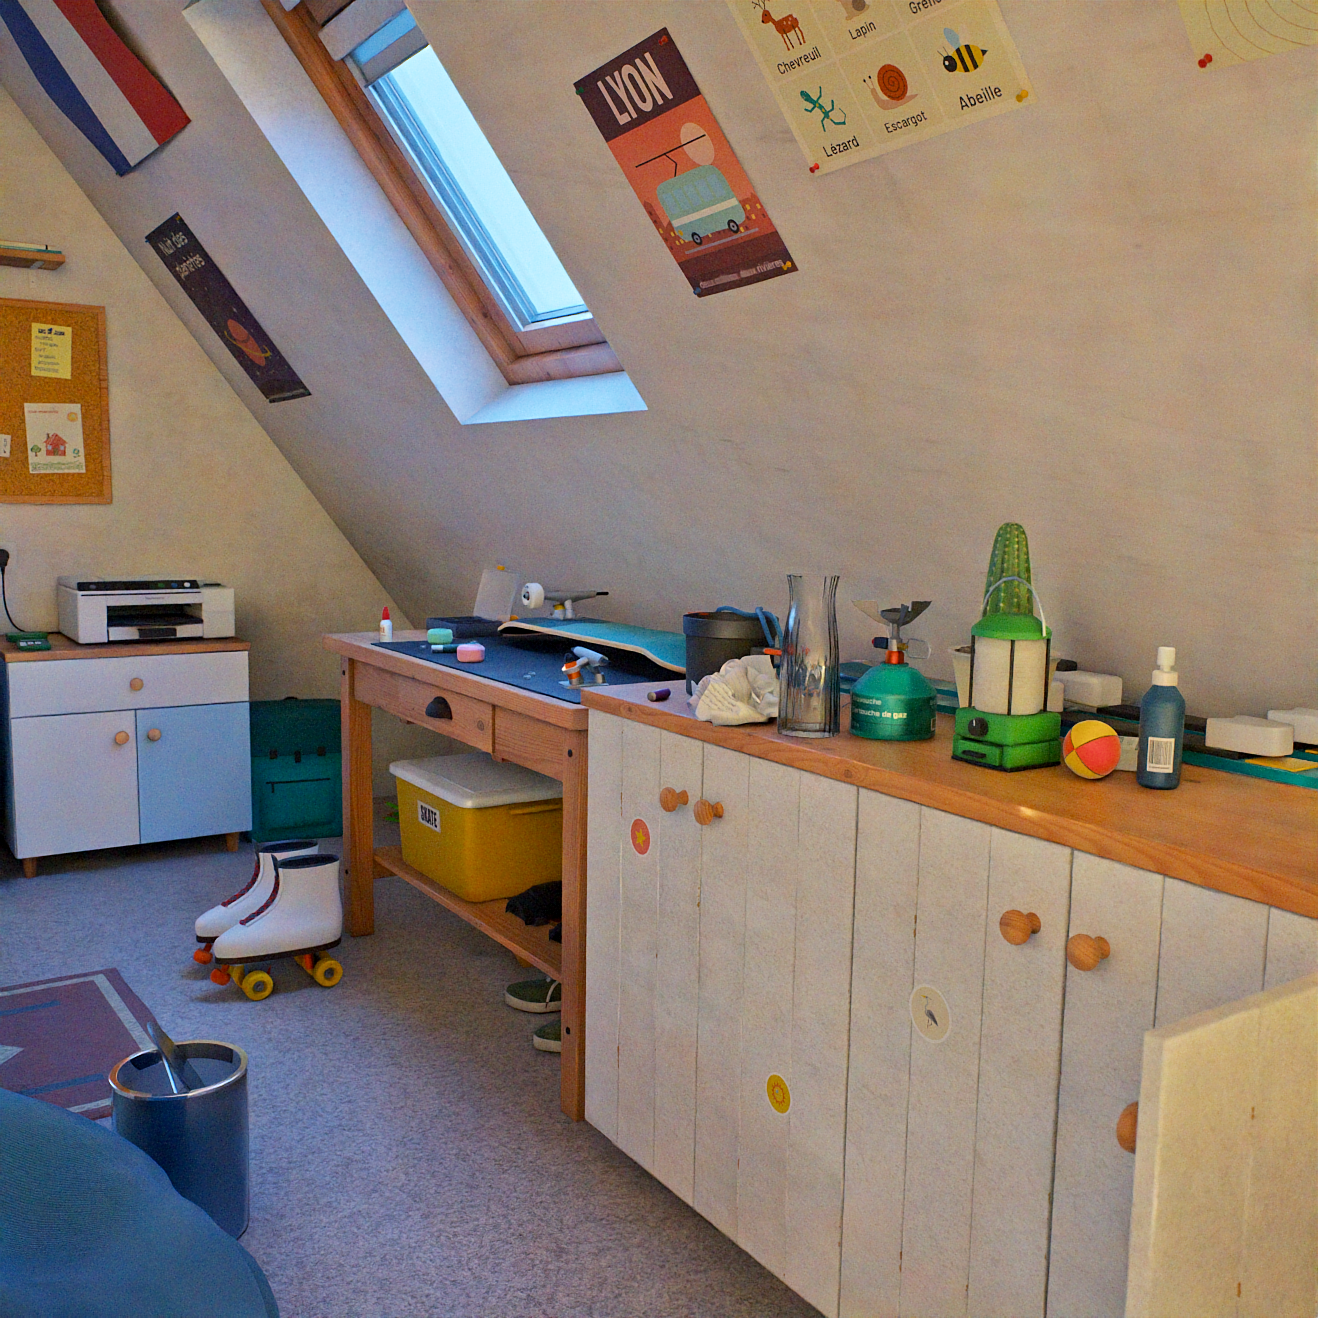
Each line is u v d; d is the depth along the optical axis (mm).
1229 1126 872
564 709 2105
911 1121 1477
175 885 3498
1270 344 1337
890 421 1866
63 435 3848
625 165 1891
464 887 2765
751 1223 1749
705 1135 1831
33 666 3430
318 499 4279
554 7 1768
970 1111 1399
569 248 2155
